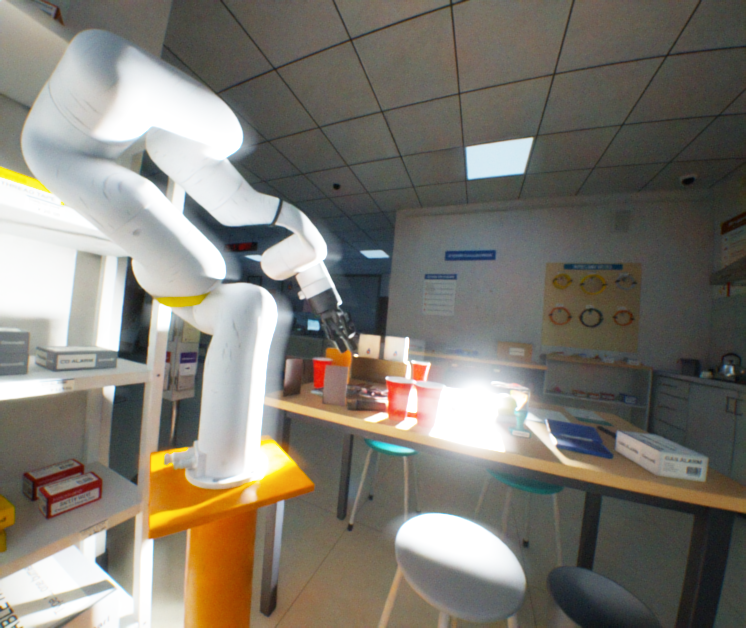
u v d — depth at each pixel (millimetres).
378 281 8446
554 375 3023
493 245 3376
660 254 2709
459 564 616
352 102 2074
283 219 479
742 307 2175
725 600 950
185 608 401
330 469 1843
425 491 1674
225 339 400
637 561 1175
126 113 253
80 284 810
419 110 2092
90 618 585
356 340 6572
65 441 796
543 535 1338
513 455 568
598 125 2017
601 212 2939
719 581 442
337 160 2852
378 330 8367
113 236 303
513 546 1252
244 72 1866
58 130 263
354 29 1526
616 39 1394
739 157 2069
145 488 690
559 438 656
